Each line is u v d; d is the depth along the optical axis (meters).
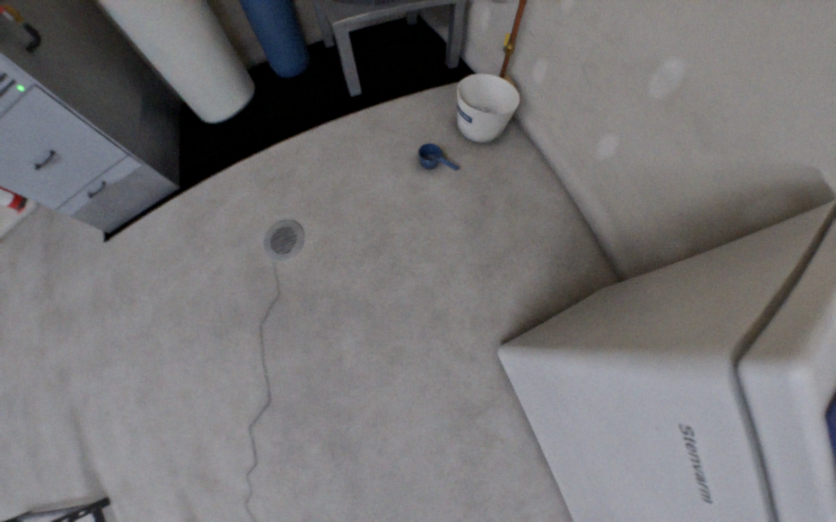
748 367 0.129
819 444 0.079
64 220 1.068
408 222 1.034
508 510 0.750
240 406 0.844
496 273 0.981
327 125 1.170
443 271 0.983
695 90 0.437
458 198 1.062
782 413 0.103
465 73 1.271
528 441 0.820
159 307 0.937
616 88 0.639
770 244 0.264
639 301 0.464
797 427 0.093
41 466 0.677
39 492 0.632
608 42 0.577
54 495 0.643
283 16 0.961
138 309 0.932
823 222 0.193
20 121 0.424
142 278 0.971
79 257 1.000
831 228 0.168
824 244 0.158
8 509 0.561
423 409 0.856
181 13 0.671
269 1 0.862
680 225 0.634
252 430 0.822
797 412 0.093
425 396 0.868
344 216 1.041
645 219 0.753
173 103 1.179
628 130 0.674
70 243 1.024
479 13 0.985
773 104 0.297
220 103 1.095
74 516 0.513
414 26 1.407
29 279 0.961
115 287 0.957
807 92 0.233
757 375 0.122
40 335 0.873
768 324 0.144
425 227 1.029
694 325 0.234
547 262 0.993
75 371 0.837
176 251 1.006
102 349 0.875
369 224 1.032
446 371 0.891
